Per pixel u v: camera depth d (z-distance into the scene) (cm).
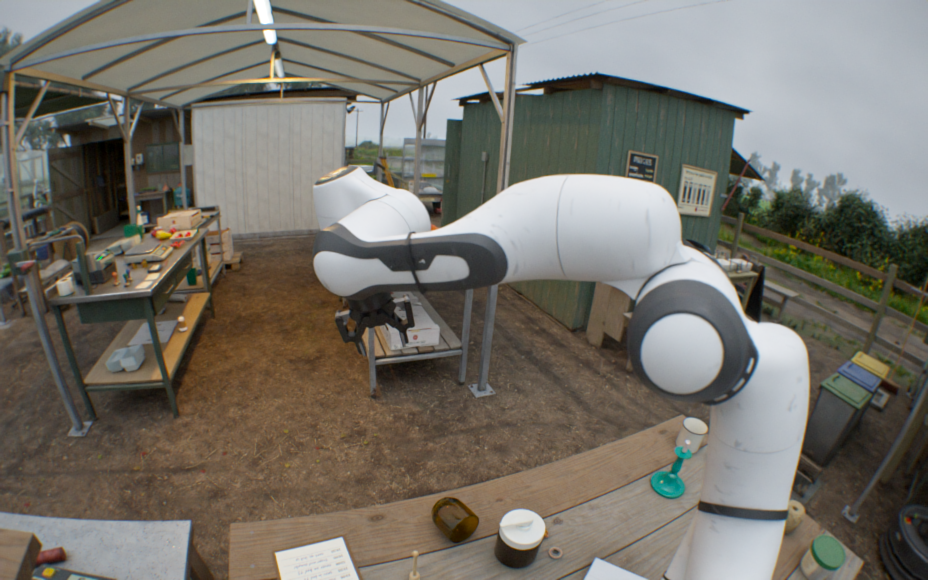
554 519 82.2
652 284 33.2
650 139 316.9
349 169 53.7
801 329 399.4
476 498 88.3
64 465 148.3
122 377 195.6
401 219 50.5
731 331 25.6
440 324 299.0
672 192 348.6
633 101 296.8
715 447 33.8
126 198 783.2
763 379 28.2
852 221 689.7
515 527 70.1
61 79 147.1
